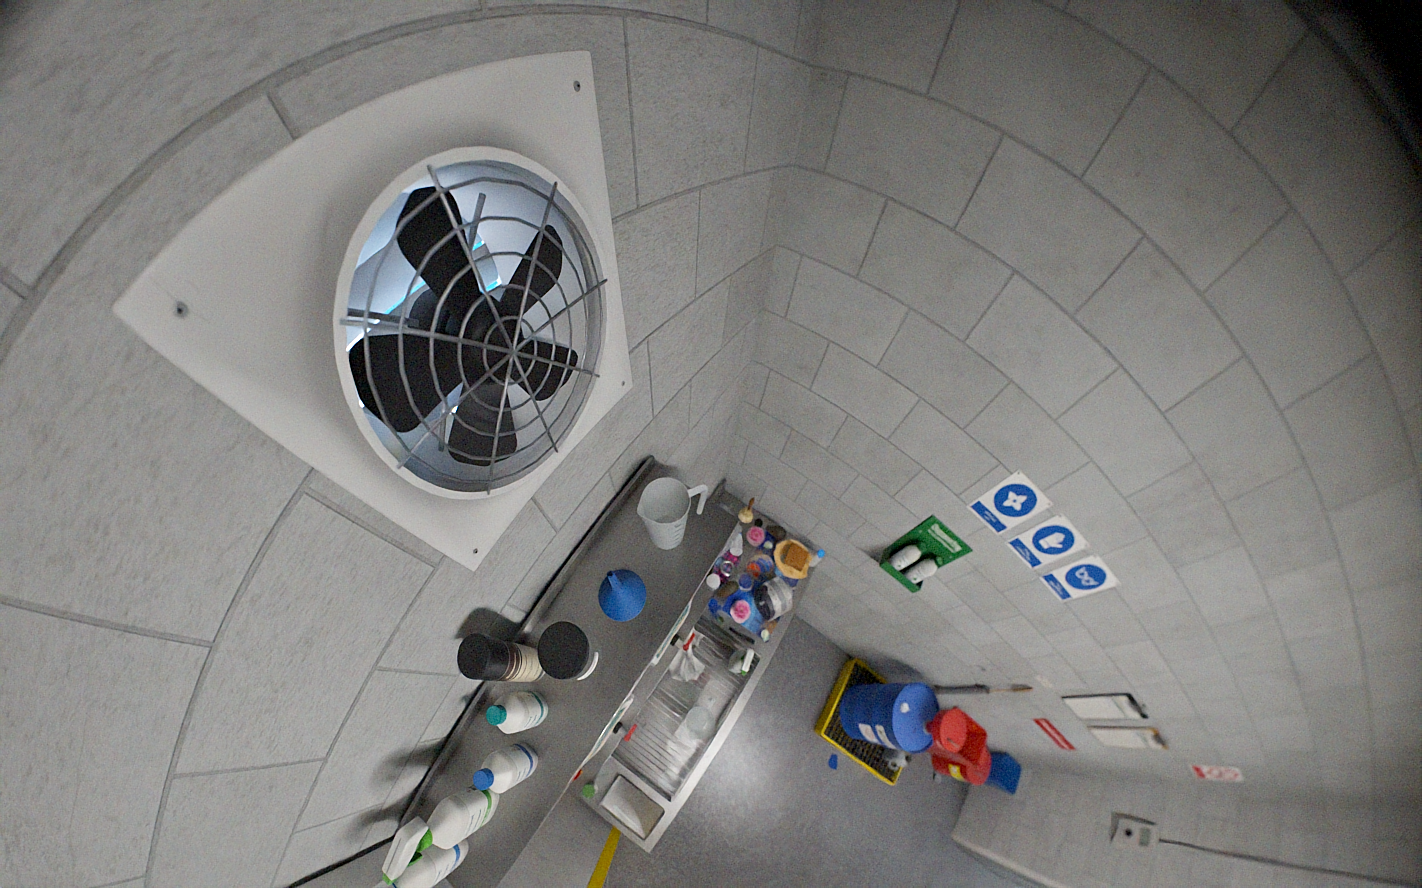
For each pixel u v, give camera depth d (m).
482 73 0.073
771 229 0.494
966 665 1.238
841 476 1.041
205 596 0.102
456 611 0.389
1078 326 0.250
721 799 1.913
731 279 0.507
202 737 0.110
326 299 0.101
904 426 0.720
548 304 0.323
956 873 1.550
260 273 0.063
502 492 0.322
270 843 0.185
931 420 0.646
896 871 1.635
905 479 0.846
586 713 0.534
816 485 1.168
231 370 0.074
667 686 1.237
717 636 1.356
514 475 0.321
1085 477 0.396
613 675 0.553
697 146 0.235
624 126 0.168
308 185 0.057
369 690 0.291
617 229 0.254
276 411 0.107
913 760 1.886
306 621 0.190
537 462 0.356
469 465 0.325
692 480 1.082
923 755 1.889
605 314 0.296
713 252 0.408
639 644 0.568
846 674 2.012
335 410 0.142
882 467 0.881
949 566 0.943
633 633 0.574
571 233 0.216
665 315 0.425
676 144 0.217
